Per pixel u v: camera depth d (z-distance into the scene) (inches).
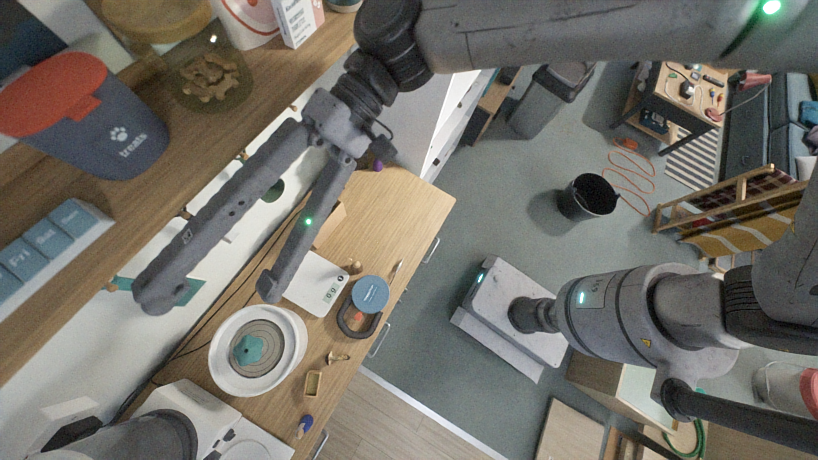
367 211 34.34
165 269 10.87
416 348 59.21
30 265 8.77
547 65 64.06
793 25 6.39
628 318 26.76
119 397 23.78
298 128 11.02
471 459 53.54
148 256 18.79
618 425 59.11
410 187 36.30
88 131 8.62
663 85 75.51
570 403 59.41
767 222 56.78
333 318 29.58
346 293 30.64
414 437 53.58
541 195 77.13
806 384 57.79
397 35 10.42
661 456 53.74
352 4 15.37
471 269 66.97
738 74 104.31
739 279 20.42
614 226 76.79
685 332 23.38
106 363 20.44
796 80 85.16
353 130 12.33
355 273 31.21
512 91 89.76
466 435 54.75
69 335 16.62
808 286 13.95
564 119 88.51
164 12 9.10
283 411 26.15
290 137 11.01
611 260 72.93
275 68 13.77
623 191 81.53
